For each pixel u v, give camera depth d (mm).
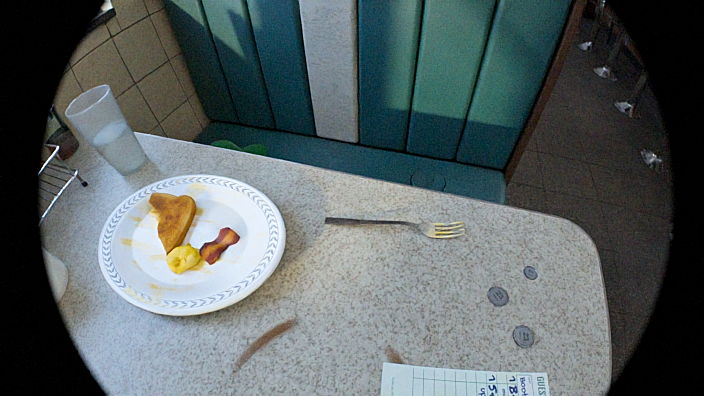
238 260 336
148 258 340
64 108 571
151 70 805
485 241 354
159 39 801
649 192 1327
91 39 585
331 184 427
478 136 762
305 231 374
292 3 652
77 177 428
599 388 232
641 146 1576
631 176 1408
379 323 295
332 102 828
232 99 942
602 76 2174
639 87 1668
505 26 552
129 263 332
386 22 624
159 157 486
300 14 682
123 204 386
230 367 269
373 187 420
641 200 1295
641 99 1972
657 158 1428
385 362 270
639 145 1582
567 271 320
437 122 771
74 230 385
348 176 437
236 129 1012
